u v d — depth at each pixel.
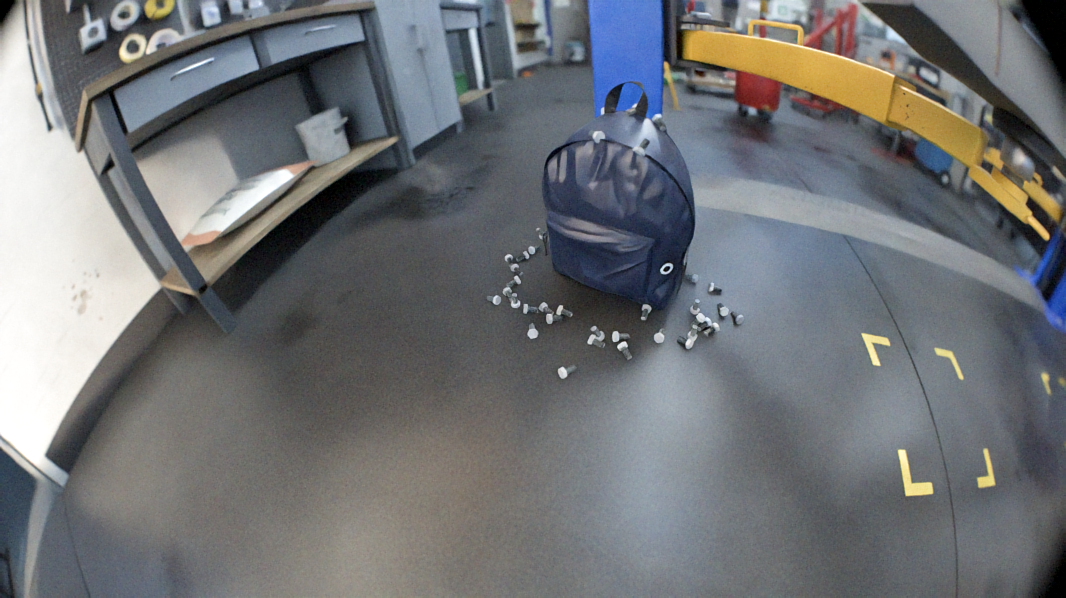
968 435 0.301
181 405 0.688
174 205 0.961
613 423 0.558
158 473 0.528
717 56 0.597
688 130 1.695
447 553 0.435
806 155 1.418
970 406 0.337
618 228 0.588
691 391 0.575
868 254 0.771
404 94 1.435
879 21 2.159
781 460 0.446
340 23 0.963
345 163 1.304
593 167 0.562
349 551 0.438
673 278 0.678
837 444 0.432
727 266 0.803
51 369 0.457
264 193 1.018
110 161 0.562
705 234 0.914
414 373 0.689
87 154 0.458
